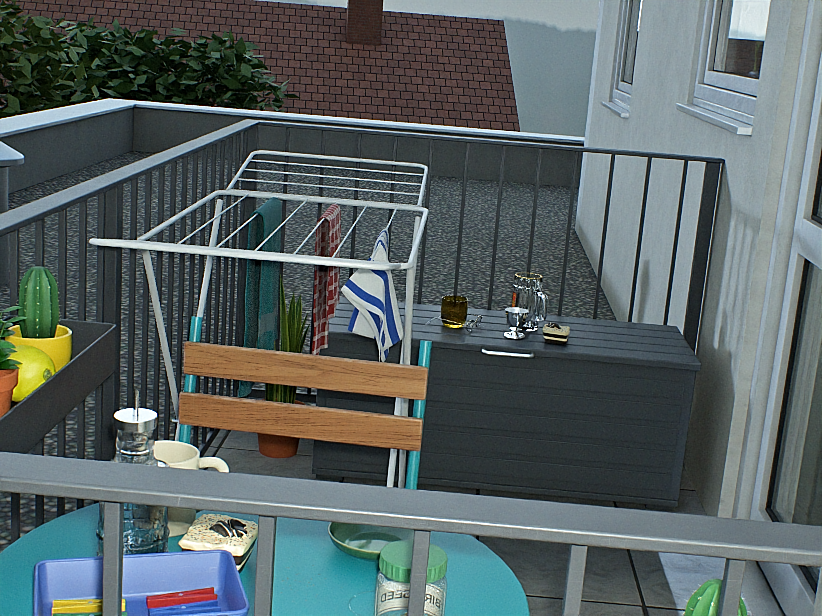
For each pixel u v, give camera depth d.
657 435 3.438
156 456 1.458
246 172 3.765
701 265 3.763
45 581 1.228
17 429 1.371
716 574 3.116
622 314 5.661
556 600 2.903
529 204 9.543
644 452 3.452
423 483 3.512
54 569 1.230
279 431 1.927
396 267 2.040
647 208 5.167
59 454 2.154
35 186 8.500
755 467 3.272
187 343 1.933
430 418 3.460
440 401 3.447
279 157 10.921
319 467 3.516
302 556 1.395
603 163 7.022
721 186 3.697
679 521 0.862
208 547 1.317
